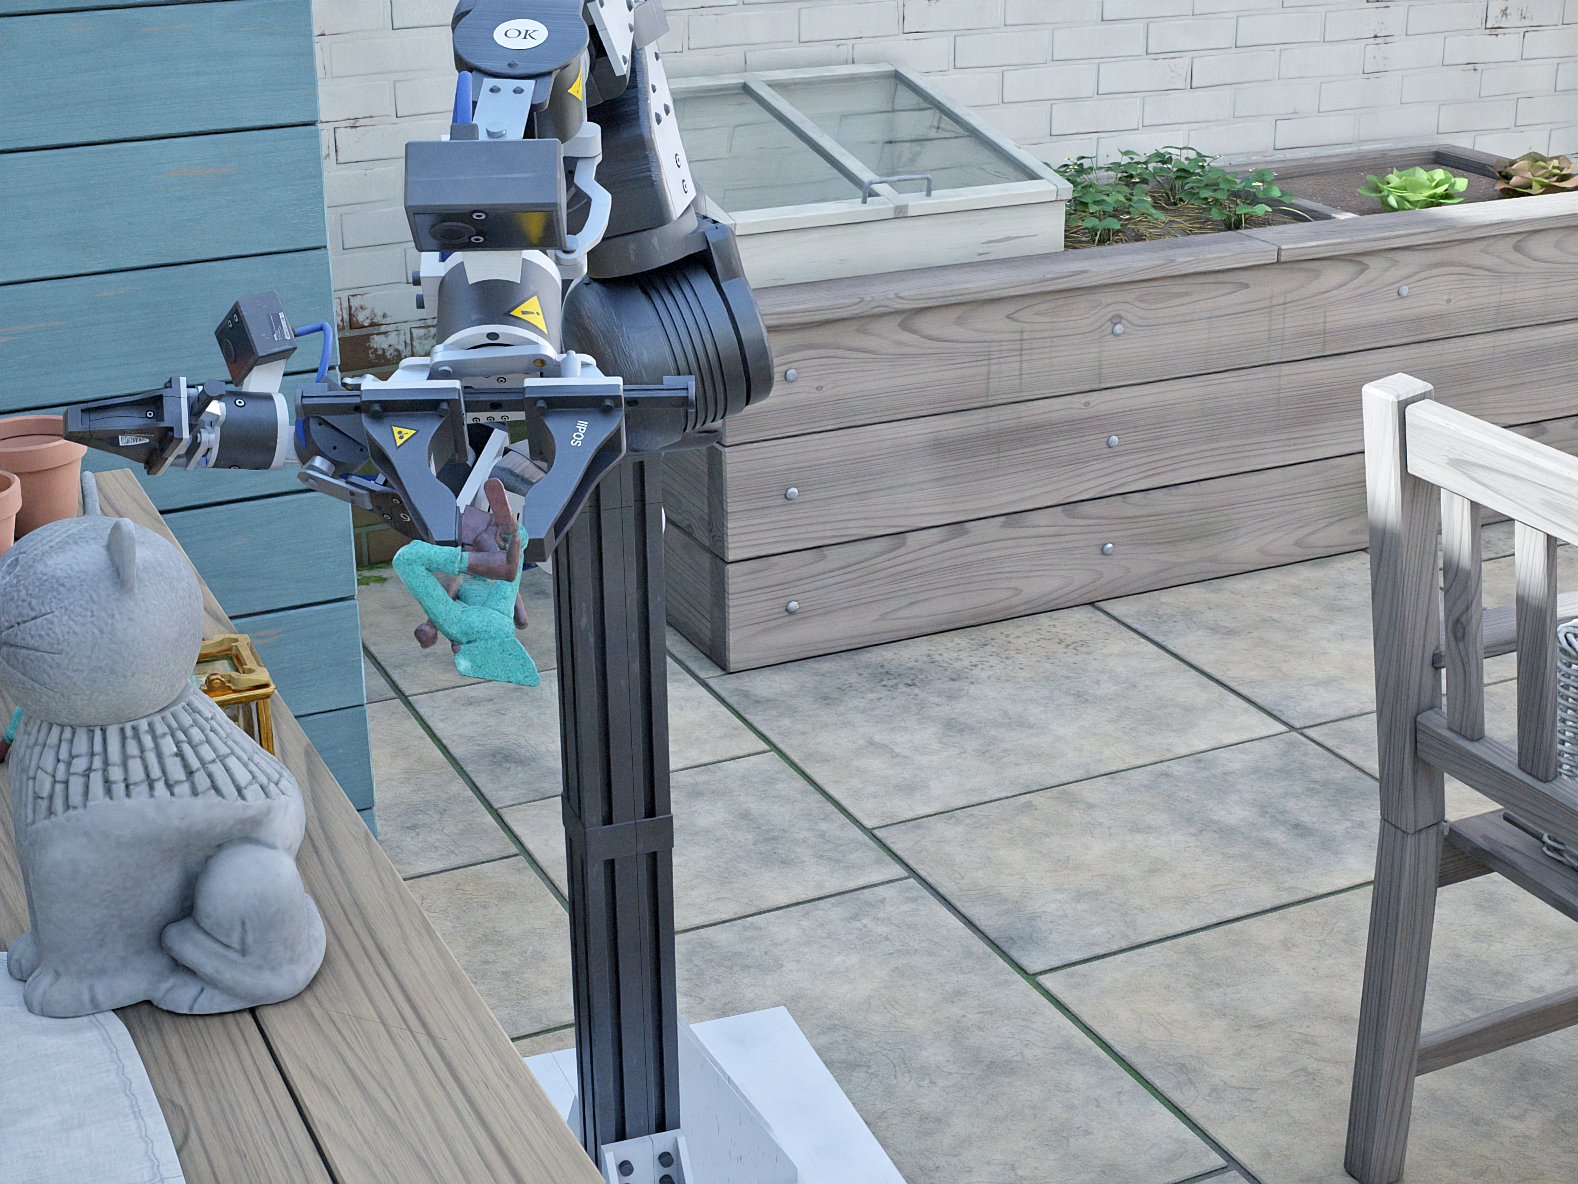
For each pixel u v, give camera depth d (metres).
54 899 1.150
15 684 1.117
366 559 4.270
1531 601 2.042
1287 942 2.973
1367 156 4.905
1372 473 2.173
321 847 1.361
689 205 1.275
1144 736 3.565
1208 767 3.458
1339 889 3.108
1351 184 4.750
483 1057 1.150
